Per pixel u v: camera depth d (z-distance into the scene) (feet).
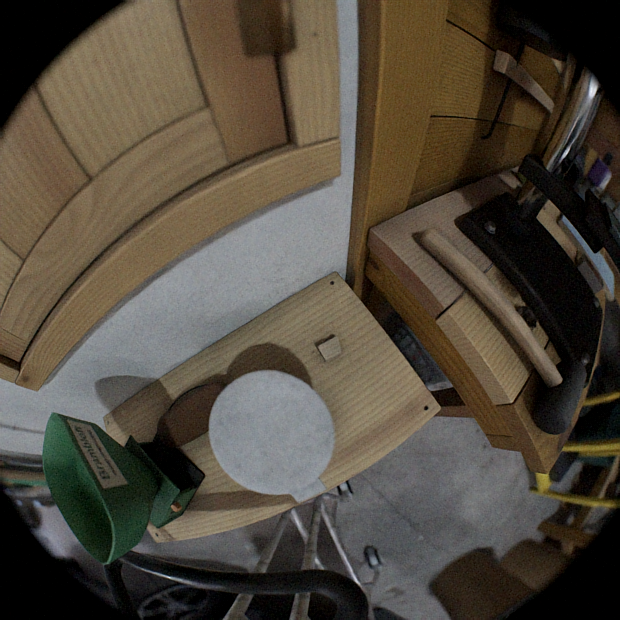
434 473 2.654
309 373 1.039
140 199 0.387
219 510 0.736
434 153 0.758
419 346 2.788
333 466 0.842
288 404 0.657
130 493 0.347
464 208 0.988
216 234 0.642
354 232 1.009
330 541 2.260
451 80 0.410
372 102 0.432
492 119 0.671
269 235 0.787
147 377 0.989
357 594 0.237
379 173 0.676
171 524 0.656
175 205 0.445
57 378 0.492
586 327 0.537
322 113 0.433
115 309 0.566
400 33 0.214
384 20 0.176
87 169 0.236
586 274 0.723
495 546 1.506
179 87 0.241
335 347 1.020
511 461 2.418
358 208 0.860
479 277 0.678
